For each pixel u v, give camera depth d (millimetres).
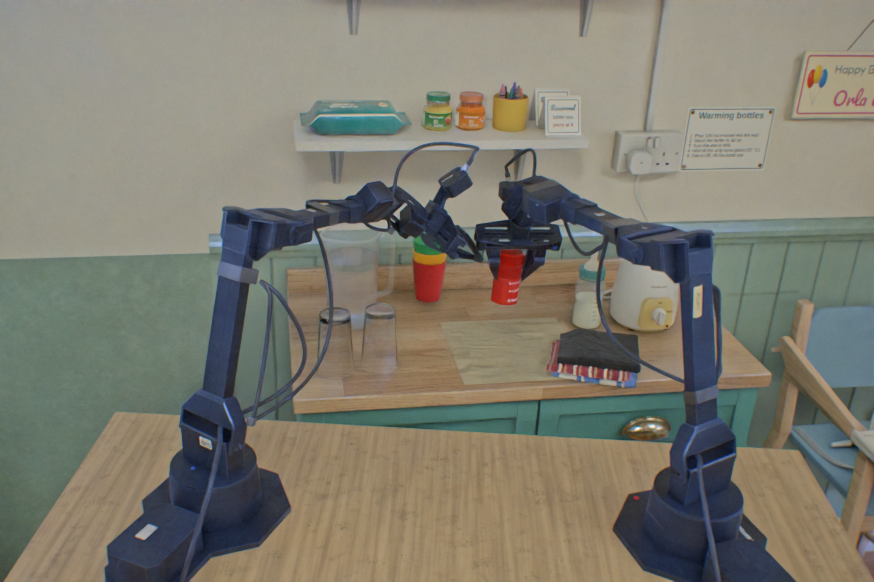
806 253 2154
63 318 1923
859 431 1805
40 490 2092
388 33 1780
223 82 1769
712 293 1184
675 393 1716
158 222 1867
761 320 2215
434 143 1465
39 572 1174
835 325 2049
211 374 1229
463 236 1542
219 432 1197
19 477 2069
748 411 1763
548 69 1862
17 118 1735
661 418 1733
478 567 1210
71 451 2062
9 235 1829
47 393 1991
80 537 1238
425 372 1678
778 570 1147
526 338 1815
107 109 1755
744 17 1882
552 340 1811
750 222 2082
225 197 1867
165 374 2017
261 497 1292
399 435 1490
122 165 1806
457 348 1767
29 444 2037
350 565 1205
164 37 1716
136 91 1750
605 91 1902
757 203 2075
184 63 1742
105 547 1221
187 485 1220
